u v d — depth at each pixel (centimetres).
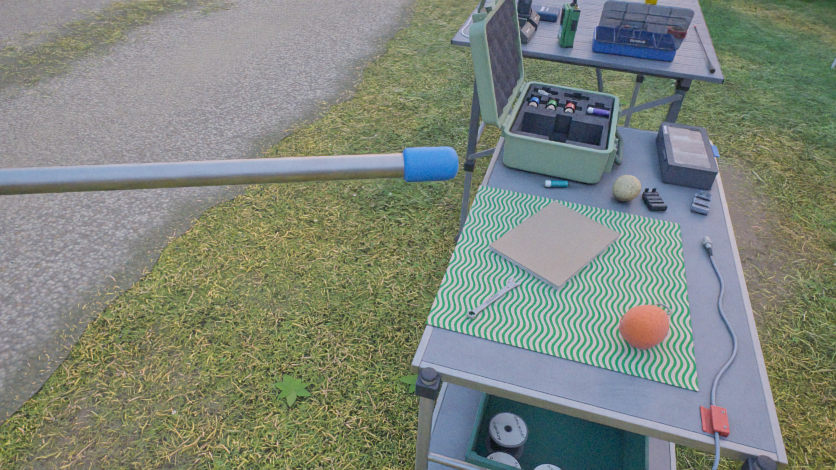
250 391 148.2
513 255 100.2
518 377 80.8
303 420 142.1
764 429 75.6
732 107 300.8
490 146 256.5
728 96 310.6
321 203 216.2
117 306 169.9
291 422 141.3
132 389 147.1
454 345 85.0
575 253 101.3
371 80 308.1
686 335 88.2
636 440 107.0
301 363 156.0
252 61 322.0
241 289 177.8
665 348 85.9
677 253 104.3
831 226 218.0
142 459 132.2
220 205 212.5
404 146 253.2
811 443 141.2
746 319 91.8
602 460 114.1
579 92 139.3
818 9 455.3
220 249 192.6
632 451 108.1
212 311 169.9
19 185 16.2
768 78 335.4
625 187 113.8
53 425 138.1
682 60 149.7
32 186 16.3
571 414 78.1
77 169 16.5
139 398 145.1
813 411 150.4
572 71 331.2
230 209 210.8
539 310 91.2
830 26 422.6
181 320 165.8
